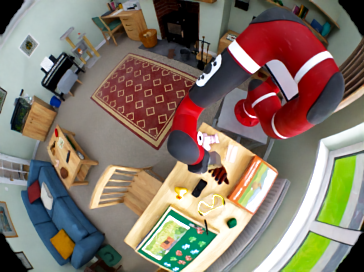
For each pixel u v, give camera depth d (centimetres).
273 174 67.8
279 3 54.4
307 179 55.4
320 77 9.2
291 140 100.2
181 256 59.9
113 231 133.6
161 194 76.3
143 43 195.6
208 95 32.8
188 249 61.3
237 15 117.7
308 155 65.4
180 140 36.0
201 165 42.3
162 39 209.4
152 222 71.7
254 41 17.7
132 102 178.2
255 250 56.4
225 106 84.2
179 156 37.1
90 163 143.0
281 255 39.3
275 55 17.0
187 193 75.4
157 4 133.7
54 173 147.4
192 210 72.4
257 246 58.3
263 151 147.1
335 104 8.8
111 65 206.5
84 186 152.9
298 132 24.1
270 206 69.8
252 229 69.8
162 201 75.1
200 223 66.1
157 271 106.2
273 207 67.9
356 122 19.7
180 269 56.3
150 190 104.2
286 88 38.0
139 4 137.1
